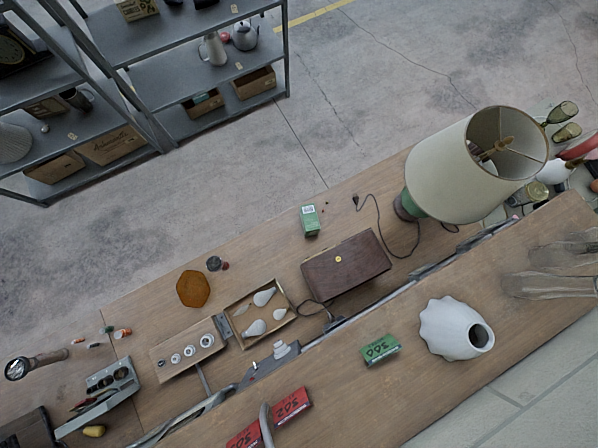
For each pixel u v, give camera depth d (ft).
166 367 3.056
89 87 5.876
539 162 2.046
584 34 8.554
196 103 6.868
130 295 3.436
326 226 3.727
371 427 1.941
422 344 2.090
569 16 8.732
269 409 1.954
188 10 4.892
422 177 2.505
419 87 7.891
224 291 3.476
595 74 8.164
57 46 3.909
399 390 2.005
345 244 2.989
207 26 4.810
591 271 2.267
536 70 8.149
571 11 8.789
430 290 2.195
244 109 7.208
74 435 3.041
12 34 4.013
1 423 3.054
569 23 8.656
